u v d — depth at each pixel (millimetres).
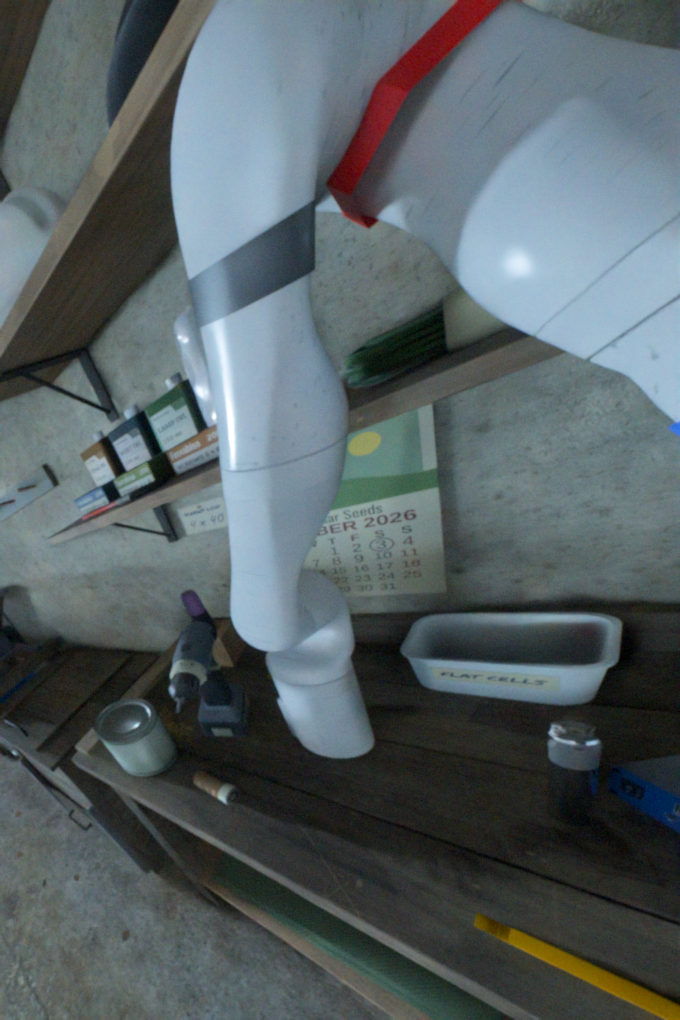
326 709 451
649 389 148
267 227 186
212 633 598
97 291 466
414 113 169
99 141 443
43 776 1446
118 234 375
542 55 140
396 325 391
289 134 162
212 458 471
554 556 434
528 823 350
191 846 911
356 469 498
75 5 384
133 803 796
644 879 290
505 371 236
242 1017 808
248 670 744
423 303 370
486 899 322
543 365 350
